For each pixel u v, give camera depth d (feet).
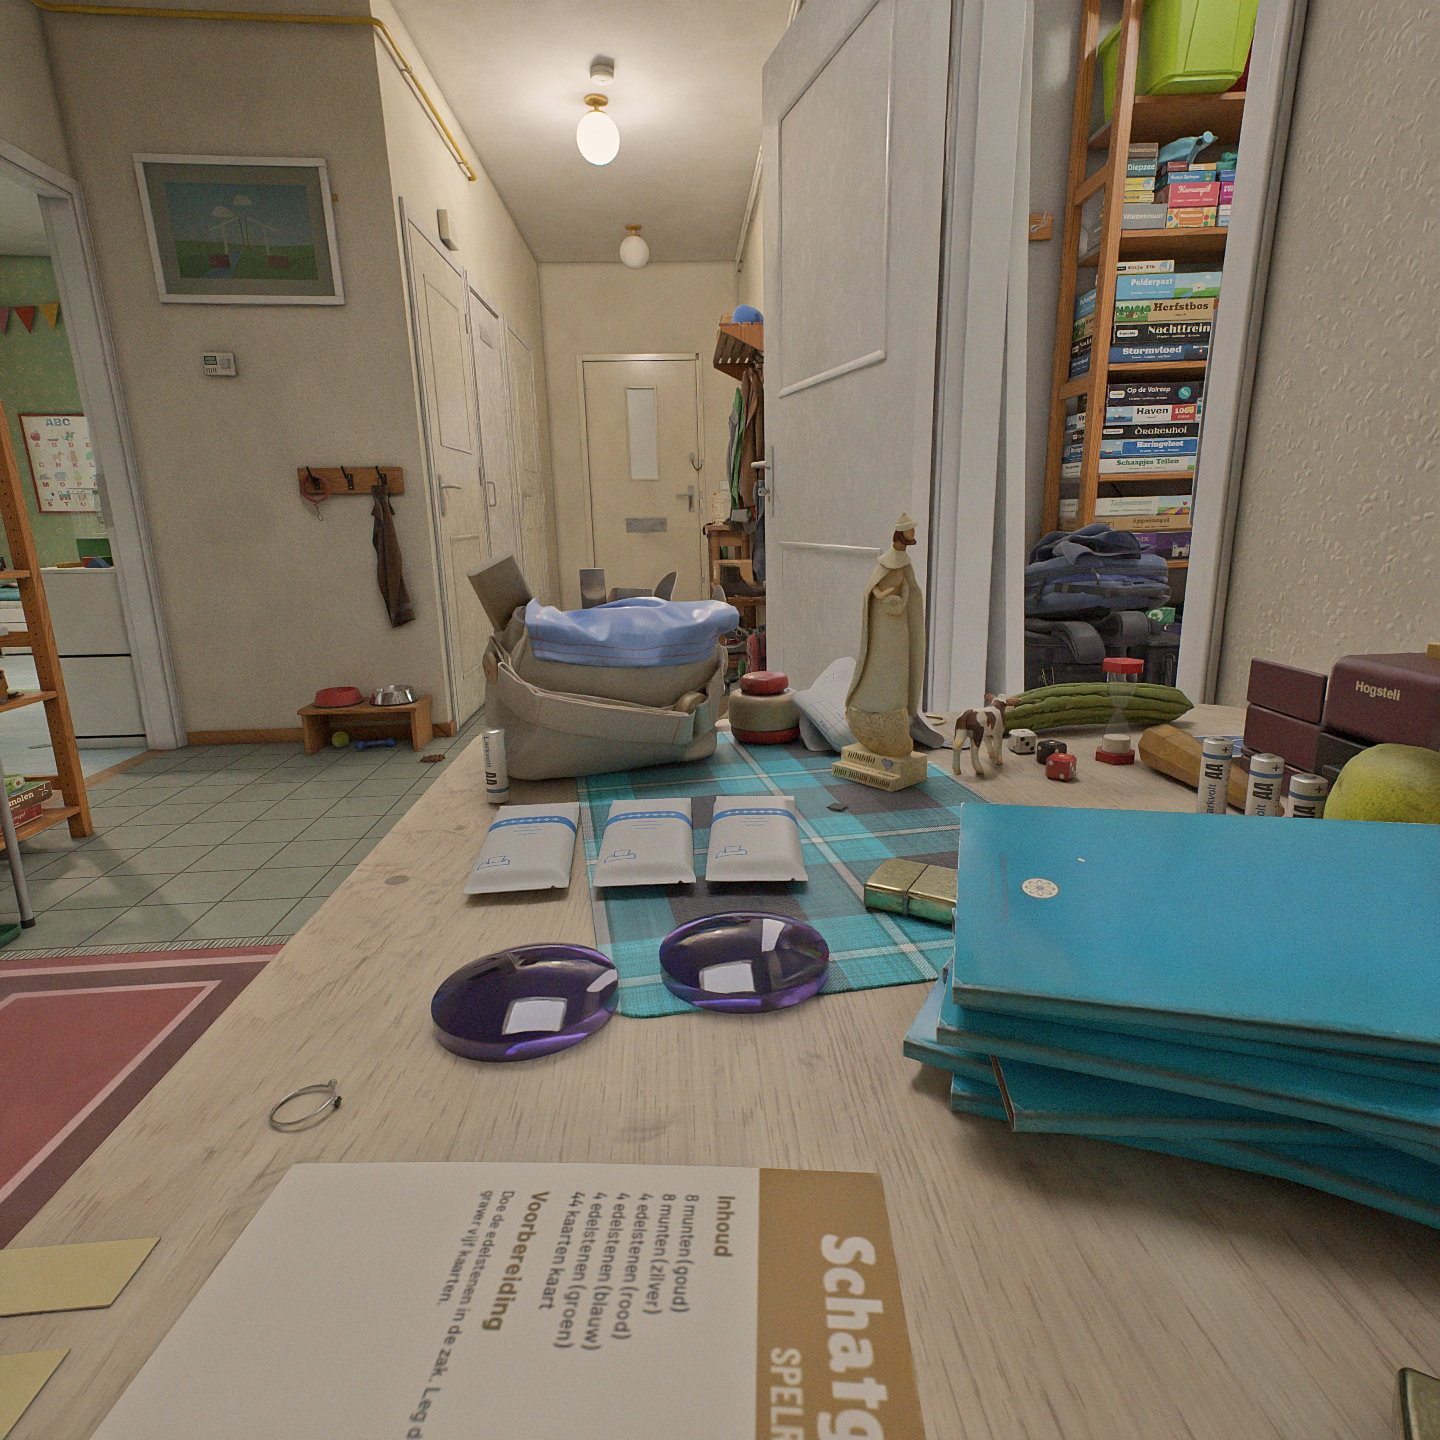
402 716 12.008
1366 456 2.236
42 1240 0.780
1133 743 2.238
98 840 8.606
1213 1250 0.736
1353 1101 0.731
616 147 13.641
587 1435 0.597
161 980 5.930
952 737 2.332
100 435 11.007
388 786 10.056
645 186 17.089
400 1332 0.674
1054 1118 0.793
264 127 10.528
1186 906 0.902
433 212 12.541
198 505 11.432
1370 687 1.585
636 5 11.167
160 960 6.198
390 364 11.153
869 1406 0.613
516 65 12.553
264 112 10.495
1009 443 5.916
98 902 7.212
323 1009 1.113
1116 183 8.010
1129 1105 0.799
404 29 11.604
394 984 1.165
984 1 5.078
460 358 13.554
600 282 22.189
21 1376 0.660
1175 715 2.385
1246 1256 0.731
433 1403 0.622
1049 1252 0.734
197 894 7.298
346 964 1.221
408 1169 0.835
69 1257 0.758
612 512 23.502
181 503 11.418
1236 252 2.660
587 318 22.361
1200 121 8.325
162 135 10.506
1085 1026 0.823
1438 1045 0.720
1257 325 2.603
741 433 17.182
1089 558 7.425
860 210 6.037
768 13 11.402
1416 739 1.495
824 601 7.171
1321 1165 0.758
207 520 11.478
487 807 1.857
